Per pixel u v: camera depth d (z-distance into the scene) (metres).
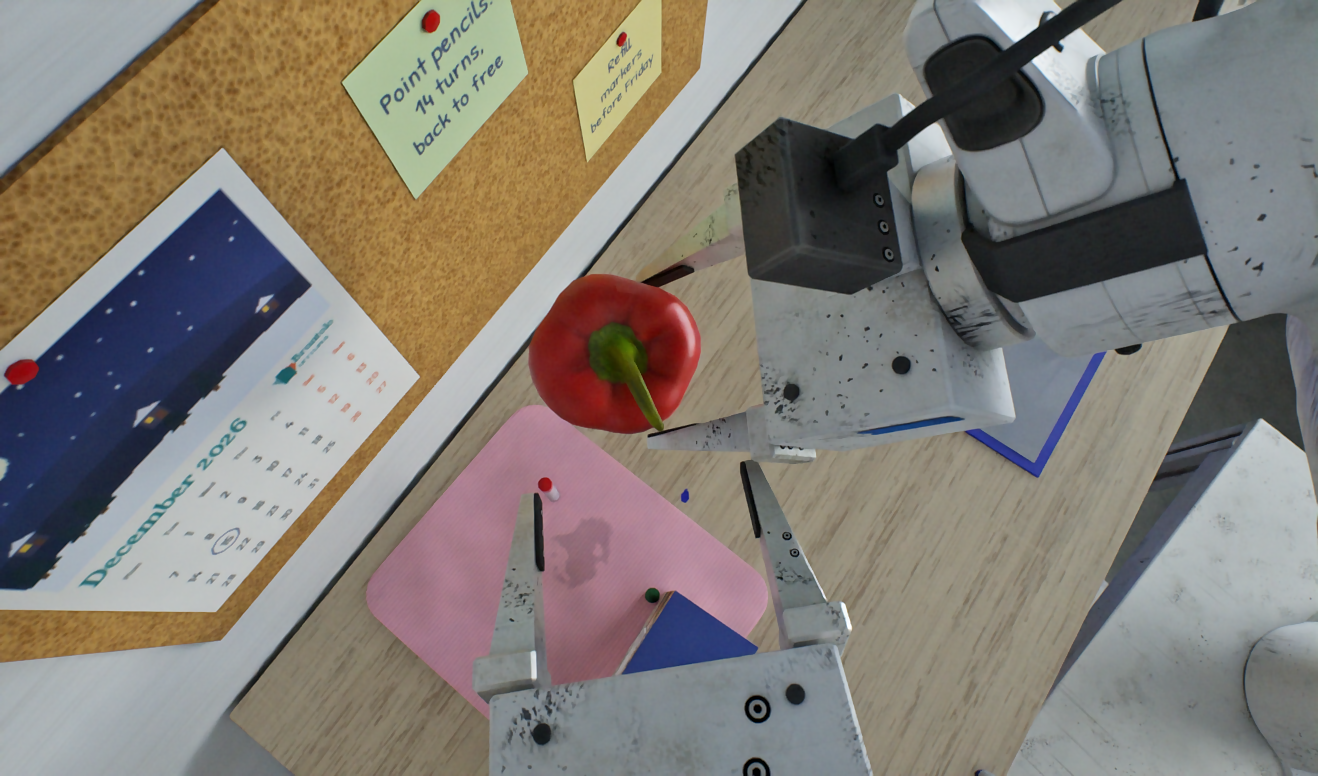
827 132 0.216
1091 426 0.697
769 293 0.291
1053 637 0.638
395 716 0.614
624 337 0.347
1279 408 1.638
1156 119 0.188
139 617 0.414
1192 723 0.746
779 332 0.284
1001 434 0.691
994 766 0.607
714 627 0.447
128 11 0.230
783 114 0.801
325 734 0.609
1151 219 0.187
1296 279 0.189
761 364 0.288
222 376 0.354
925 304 0.244
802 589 0.273
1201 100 0.183
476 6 0.355
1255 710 0.744
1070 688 0.755
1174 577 0.790
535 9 0.399
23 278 0.242
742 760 0.226
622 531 0.660
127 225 0.263
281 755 0.604
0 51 0.207
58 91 0.226
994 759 0.608
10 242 0.232
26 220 0.232
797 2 0.844
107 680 0.439
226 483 0.409
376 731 0.610
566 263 0.693
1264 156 0.176
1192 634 0.772
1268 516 0.811
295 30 0.276
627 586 0.645
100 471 0.321
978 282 0.231
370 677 0.623
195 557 0.426
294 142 0.308
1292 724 0.712
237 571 0.478
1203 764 0.734
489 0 0.361
